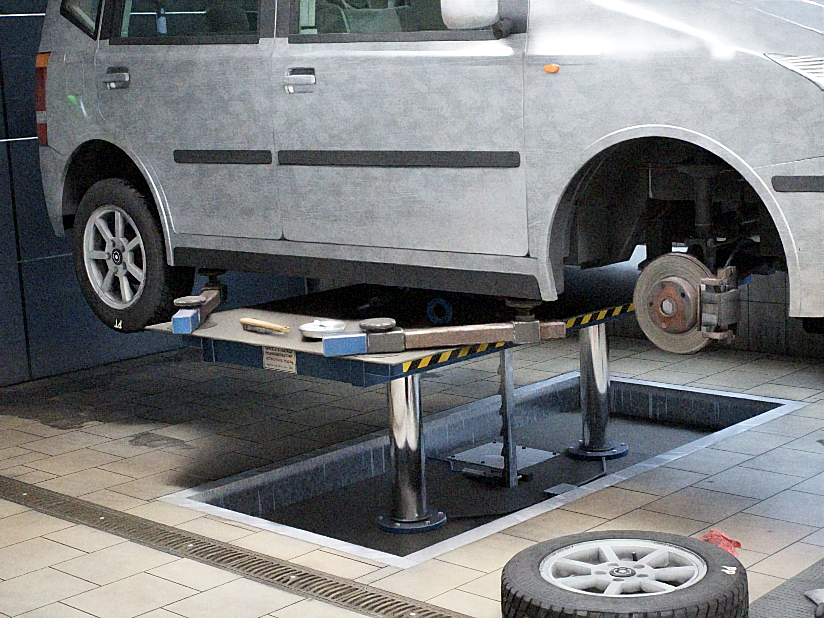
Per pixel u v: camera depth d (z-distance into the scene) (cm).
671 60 374.5
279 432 587.3
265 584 413.9
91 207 566.5
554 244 416.7
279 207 486.7
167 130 522.2
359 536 498.4
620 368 673.3
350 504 535.6
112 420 623.3
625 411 647.8
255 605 397.7
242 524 469.9
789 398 599.0
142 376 712.5
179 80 513.5
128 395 671.1
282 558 434.9
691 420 623.8
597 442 581.4
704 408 618.2
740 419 606.6
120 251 561.4
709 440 541.3
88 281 576.3
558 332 428.7
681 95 372.7
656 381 642.7
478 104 418.3
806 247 357.5
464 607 388.2
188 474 532.3
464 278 434.7
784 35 362.2
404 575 414.9
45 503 506.5
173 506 493.6
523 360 702.6
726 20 370.0
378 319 426.4
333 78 458.8
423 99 432.9
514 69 408.2
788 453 518.4
